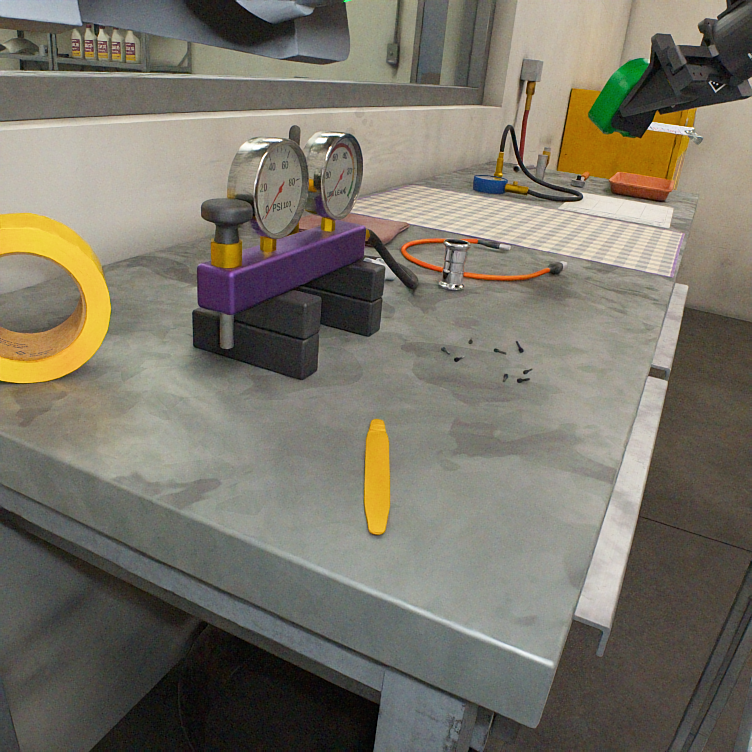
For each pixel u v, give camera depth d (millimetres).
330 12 176
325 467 422
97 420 447
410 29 4096
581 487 427
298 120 1031
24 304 623
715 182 3665
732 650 876
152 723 932
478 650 310
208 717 944
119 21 174
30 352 488
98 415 453
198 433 444
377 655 341
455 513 390
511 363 600
